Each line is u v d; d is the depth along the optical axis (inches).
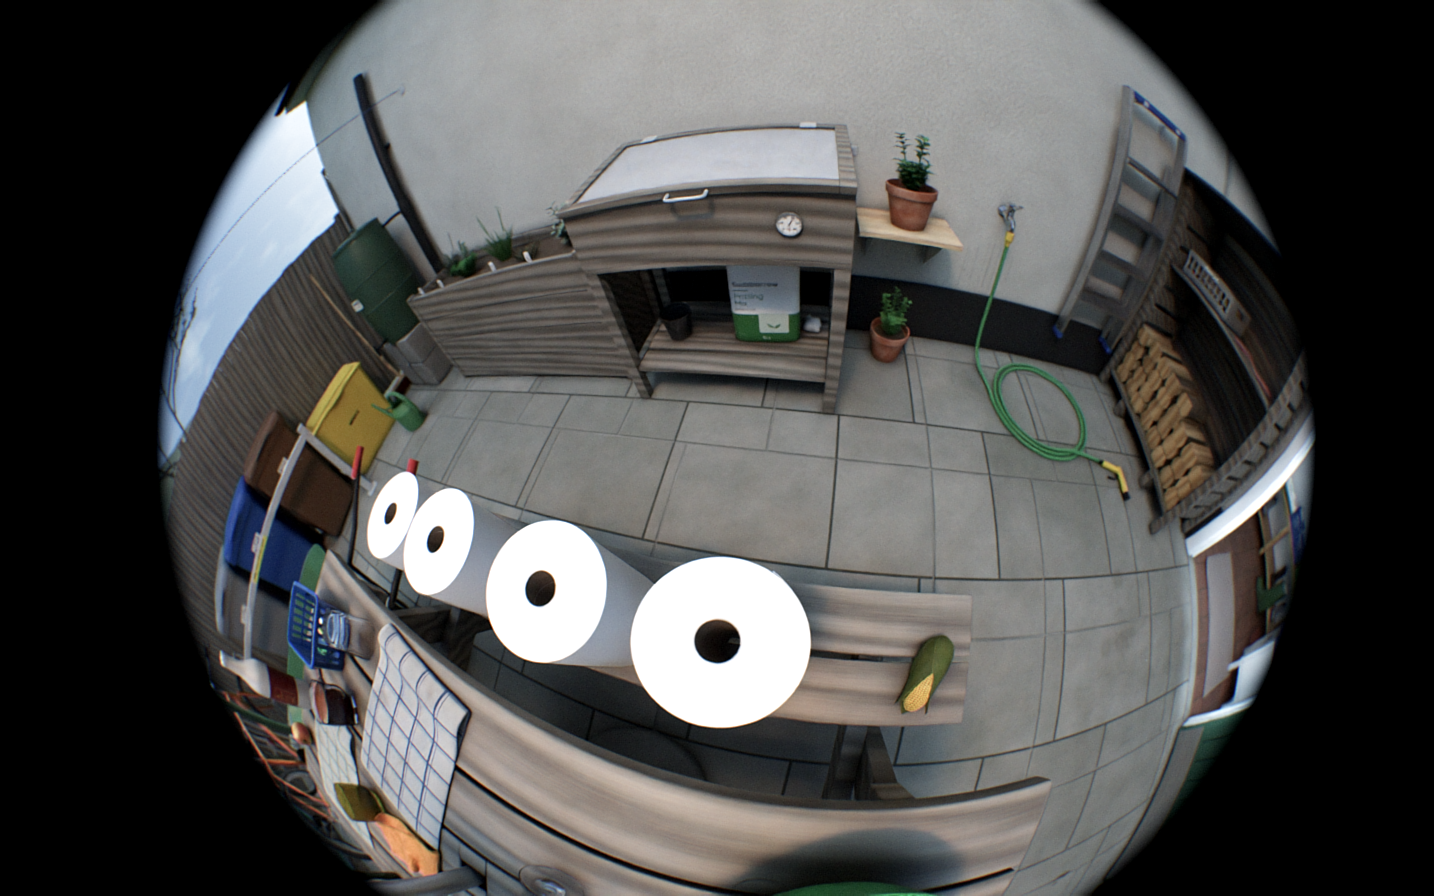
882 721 17.87
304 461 40.20
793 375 49.27
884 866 5.87
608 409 59.54
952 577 37.75
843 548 42.14
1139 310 34.44
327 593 14.13
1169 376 29.02
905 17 16.27
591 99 33.24
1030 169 28.43
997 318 51.90
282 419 32.47
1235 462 12.31
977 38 14.73
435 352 70.93
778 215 29.87
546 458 55.52
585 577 16.08
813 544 42.95
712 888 6.21
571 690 34.89
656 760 28.14
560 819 8.00
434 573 16.61
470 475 55.54
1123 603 28.18
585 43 24.18
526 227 54.71
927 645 19.11
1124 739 15.21
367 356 68.17
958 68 20.45
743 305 48.29
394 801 5.63
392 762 7.61
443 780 7.97
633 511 48.32
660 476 50.98
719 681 12.92
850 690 19.54
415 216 48.36
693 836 7.87
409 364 69.44
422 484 21.80
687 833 7.96
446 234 55.16
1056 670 27.19
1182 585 23.88
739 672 13.08
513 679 35.48
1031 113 20.89
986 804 6.54
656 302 65.52
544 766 9.60
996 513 41.11
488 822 7.10
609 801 8.81
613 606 16.14
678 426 55.57
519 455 56.51
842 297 36.38
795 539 43.61
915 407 52.46
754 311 48.90
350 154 27.21
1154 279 27.78
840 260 32.61
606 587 15.74
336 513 50.25
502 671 36.07
